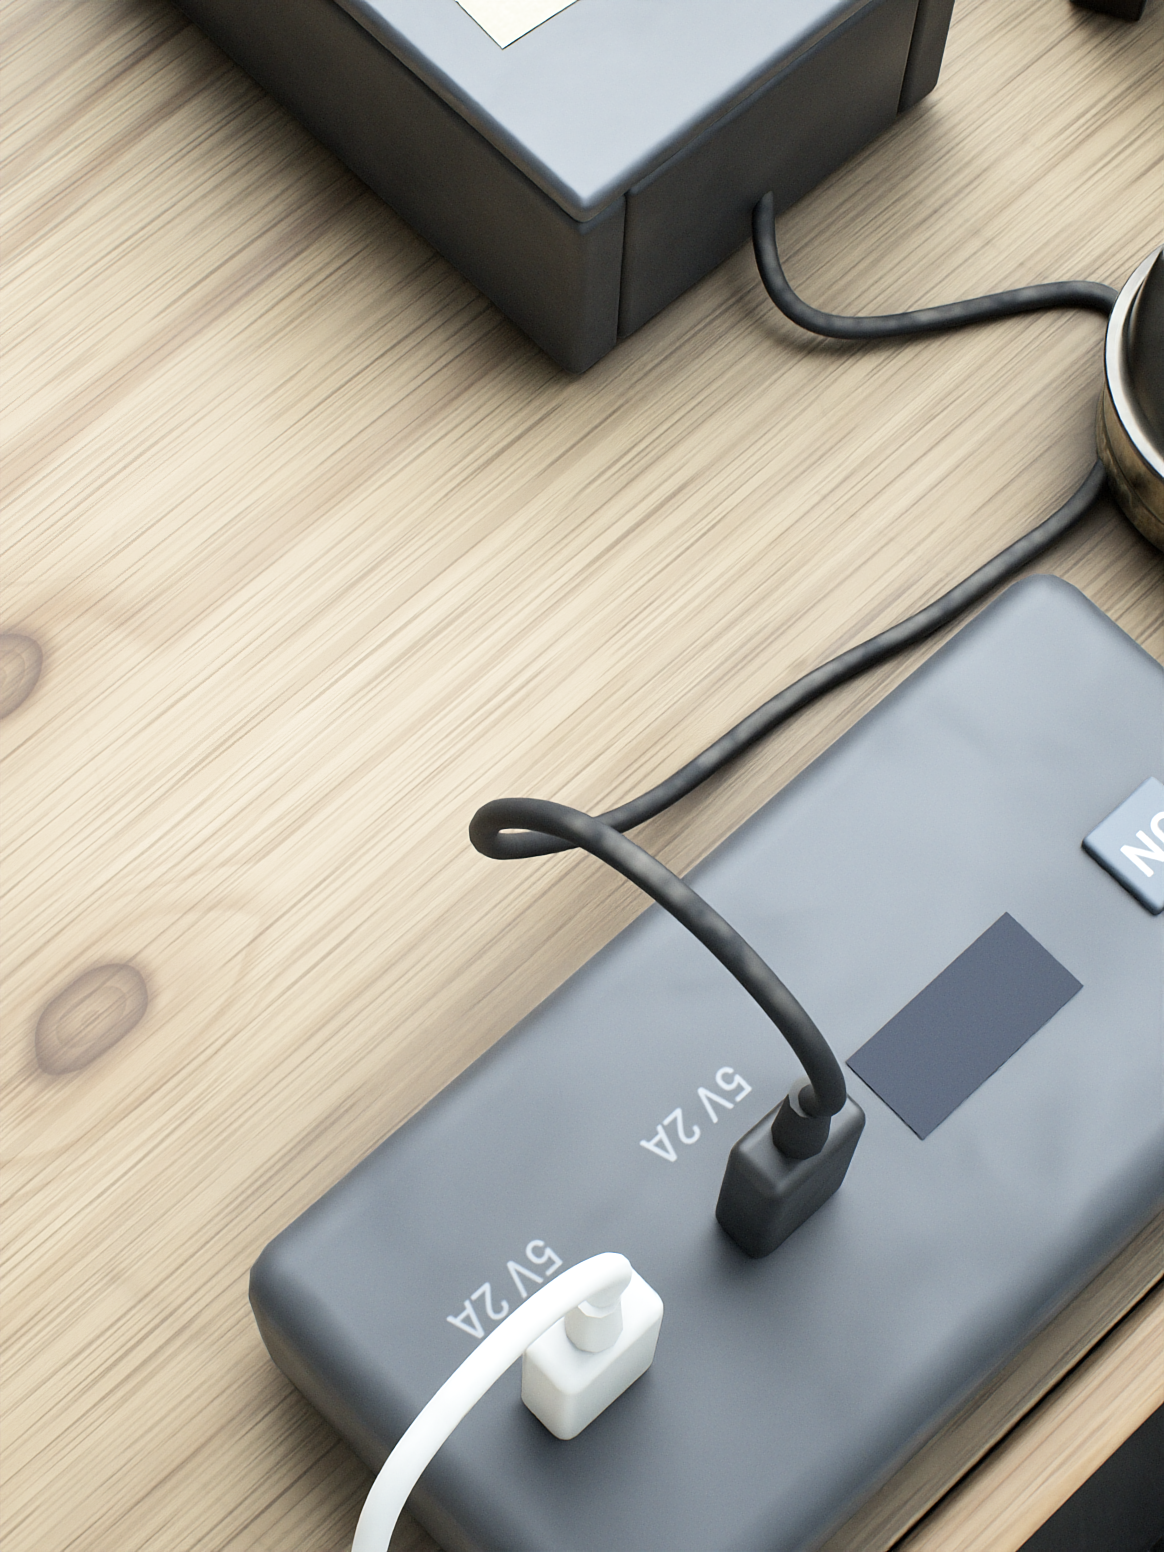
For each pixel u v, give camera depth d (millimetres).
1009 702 413
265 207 489
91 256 484
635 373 478
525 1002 437
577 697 456
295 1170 426
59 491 467
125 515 466
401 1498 305
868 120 485
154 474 469
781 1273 381
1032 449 474
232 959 438
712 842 447
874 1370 377
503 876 444
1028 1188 386
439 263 485
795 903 401
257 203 489
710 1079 391
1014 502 471
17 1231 422
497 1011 436
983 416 476
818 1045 330
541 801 337
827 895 402
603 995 396
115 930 440
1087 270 488
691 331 481
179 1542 406
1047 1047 394
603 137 436
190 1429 412
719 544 466
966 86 501
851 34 455
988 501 471
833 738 454
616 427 474
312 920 441
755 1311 379
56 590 461
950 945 399
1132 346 450
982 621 420
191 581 462
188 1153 427
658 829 448
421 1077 432
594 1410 366
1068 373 480
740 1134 388
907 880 403
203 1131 428
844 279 486
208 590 461
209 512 467
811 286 485
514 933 441
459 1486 371
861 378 479
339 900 442
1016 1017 395
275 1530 407
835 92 467
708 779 451
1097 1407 415
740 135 452
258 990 437
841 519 469
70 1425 411
